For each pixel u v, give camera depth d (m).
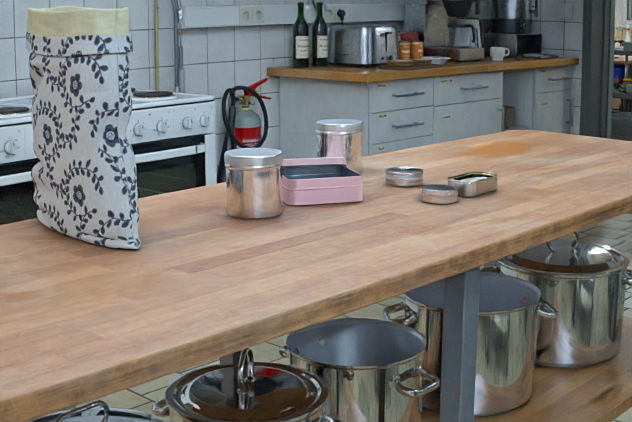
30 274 1.226
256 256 1.316
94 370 0.909
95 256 1.315
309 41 4.729
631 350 2.212
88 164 1.340
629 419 2.795
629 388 1.992
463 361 1.457
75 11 1.304
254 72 4.496
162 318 1.061
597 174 1.918
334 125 1.886
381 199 1.680
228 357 1.837
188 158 3.480
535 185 1.803
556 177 1.884
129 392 3.026
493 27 5.430
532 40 5.551
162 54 4.090
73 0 3.722
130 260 1.295
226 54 4.353
